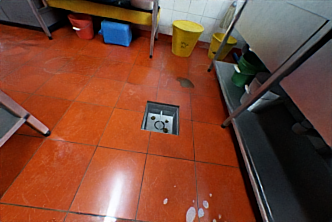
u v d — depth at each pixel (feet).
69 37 5.173
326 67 1.435
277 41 2.127
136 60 4.789
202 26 5.026
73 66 4.058
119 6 4.394
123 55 4.883
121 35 4.938
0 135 1.783
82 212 1.930
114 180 2.250
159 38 6.161
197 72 4.854
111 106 3.268
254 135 2.673
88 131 2.756
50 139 2.540
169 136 2.954
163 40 6.216
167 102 3.634
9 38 4.540
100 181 2.211
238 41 5.889
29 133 2.556
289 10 2.004
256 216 2.206
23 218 1.805
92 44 5.078
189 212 2.110
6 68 3.595
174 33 4.921
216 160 2.746
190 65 5.109
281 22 2.112
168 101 3.665
